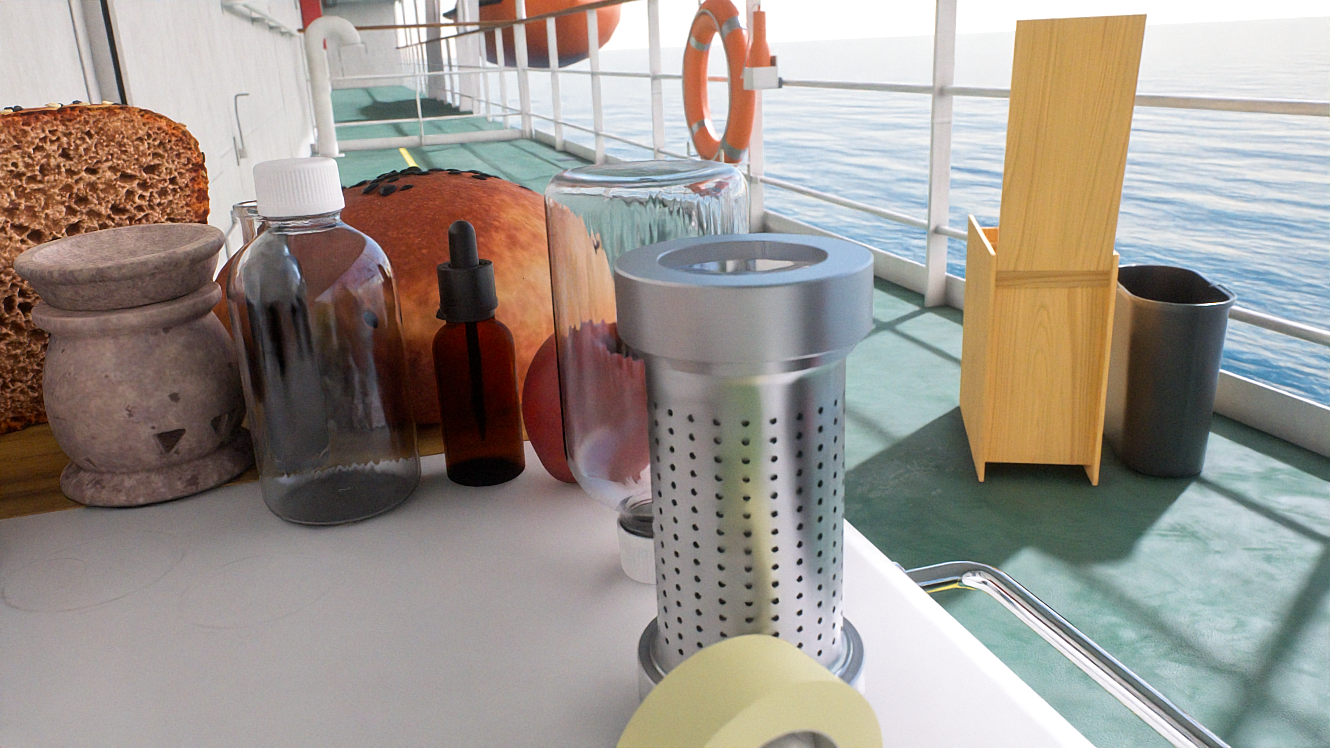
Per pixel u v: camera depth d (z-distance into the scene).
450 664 0.294
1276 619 1.362
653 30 5.298
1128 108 1.543
